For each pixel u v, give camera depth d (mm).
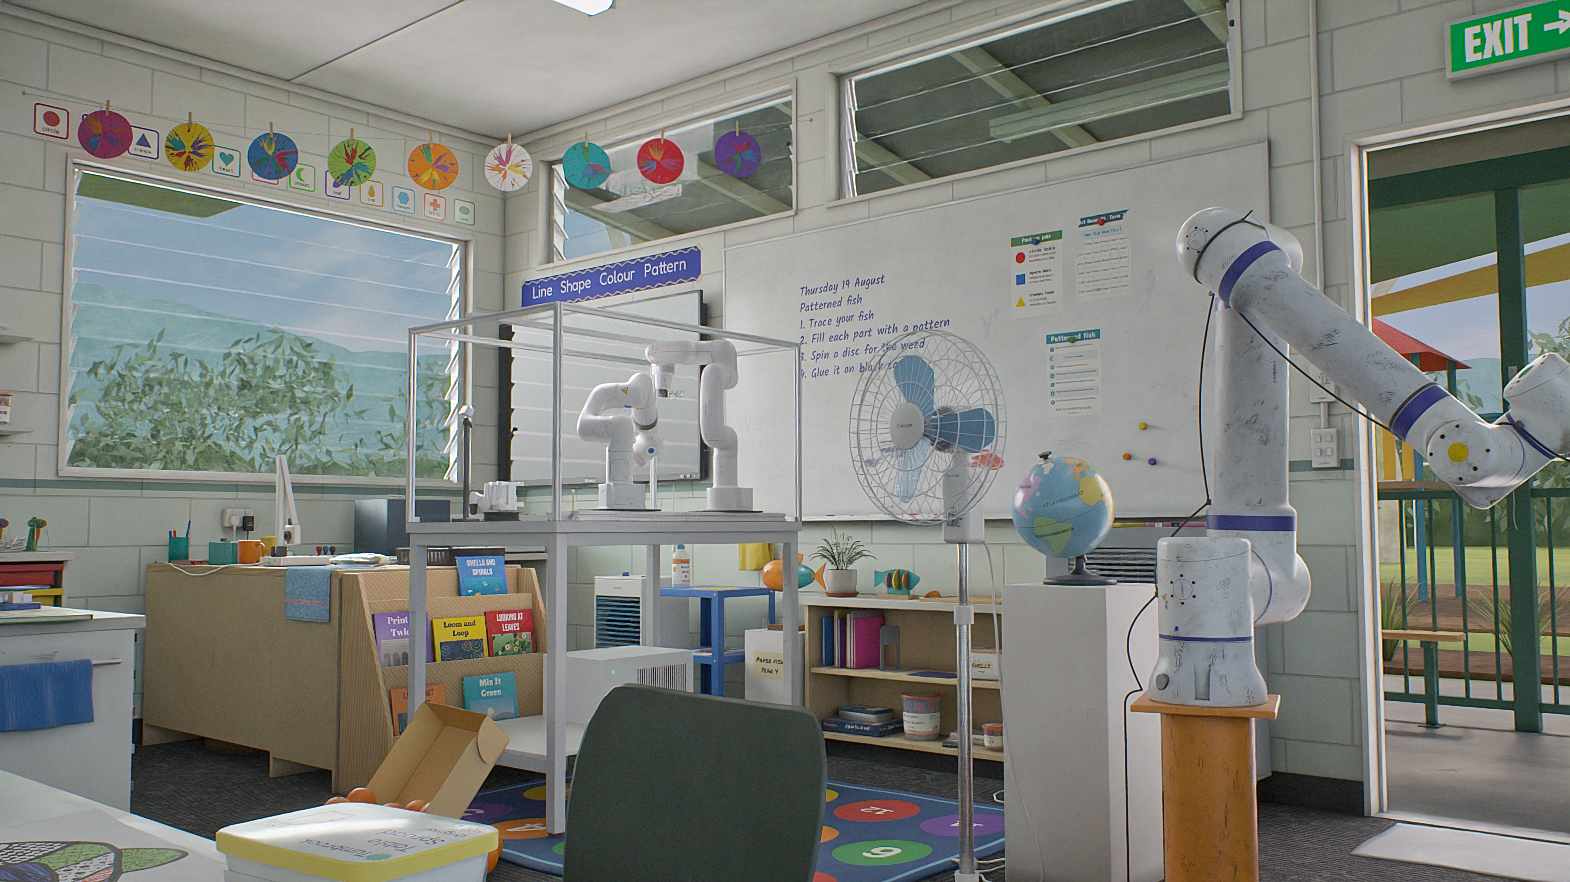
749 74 5573
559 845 3438
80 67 5123
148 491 5255
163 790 4230
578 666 4147
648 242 5922
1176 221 4244
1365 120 3876
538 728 4035
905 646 4889
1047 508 3011
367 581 4268
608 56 5488
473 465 6464
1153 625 3120
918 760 4573
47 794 1053
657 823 1101
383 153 6155
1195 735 2160
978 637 4679
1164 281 4262
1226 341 2346
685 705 1124
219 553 4923
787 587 4350
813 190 5304
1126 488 4320
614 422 3835
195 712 4845
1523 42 3564
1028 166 4638
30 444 4927
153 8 4966
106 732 2948
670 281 5842
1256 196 4071
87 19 5069
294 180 5799
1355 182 3915
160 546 5282
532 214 6533
